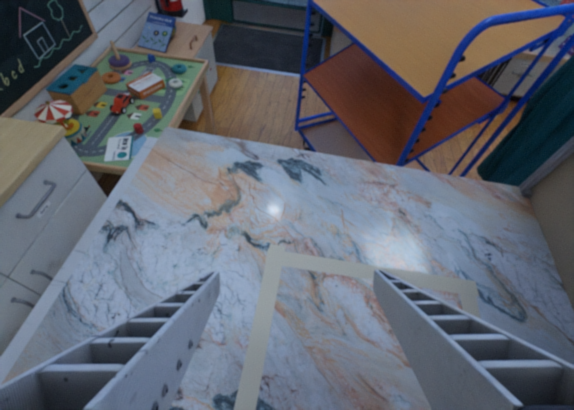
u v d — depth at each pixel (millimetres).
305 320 584
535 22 1008
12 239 831
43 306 564
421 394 526
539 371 57
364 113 1397
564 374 56
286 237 690
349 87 1490
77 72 1371
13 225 828
